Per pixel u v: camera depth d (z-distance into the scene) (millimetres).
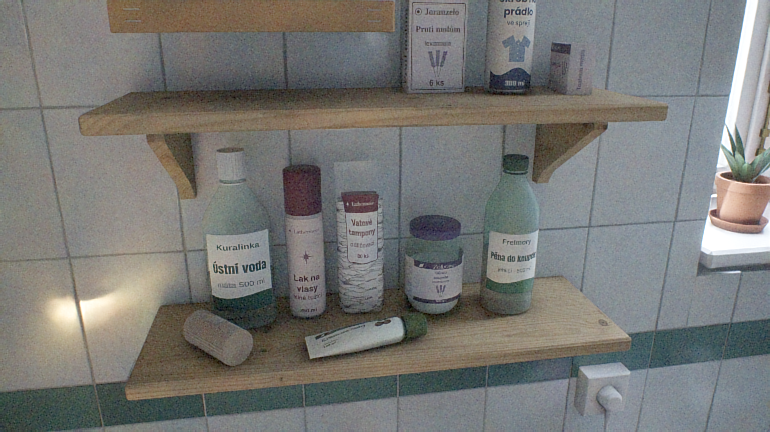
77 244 767
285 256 827
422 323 715
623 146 867
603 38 807
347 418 937
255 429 913
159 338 727
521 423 1007
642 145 873
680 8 813
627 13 801
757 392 1091
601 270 933
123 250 781
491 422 994
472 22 767
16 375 811
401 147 806
